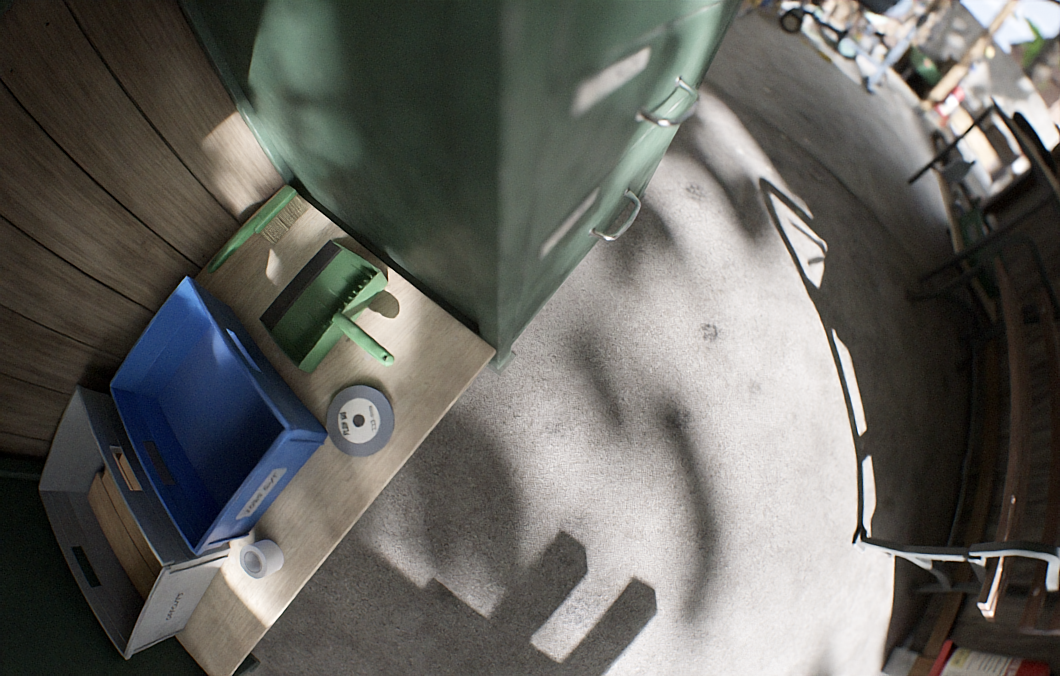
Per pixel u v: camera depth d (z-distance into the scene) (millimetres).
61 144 190
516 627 557
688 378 735
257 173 608
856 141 1203
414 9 140
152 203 421
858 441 708
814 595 575
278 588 422
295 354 545
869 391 757
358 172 390
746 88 1173
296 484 483
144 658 239
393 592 563
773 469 679
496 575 591
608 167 390
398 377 551
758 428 708
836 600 565
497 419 685
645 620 569
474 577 587
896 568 580
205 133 440
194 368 518
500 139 174
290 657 481
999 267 488
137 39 207
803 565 603
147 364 438
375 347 502
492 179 210
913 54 1862
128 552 350
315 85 269
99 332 418
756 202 926
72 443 328
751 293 817
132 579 332
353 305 542
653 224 857
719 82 1154
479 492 640
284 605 413
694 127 1014
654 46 234
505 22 109
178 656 313
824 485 669
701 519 641
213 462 471
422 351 566
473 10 110
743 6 1477
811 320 810
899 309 869
